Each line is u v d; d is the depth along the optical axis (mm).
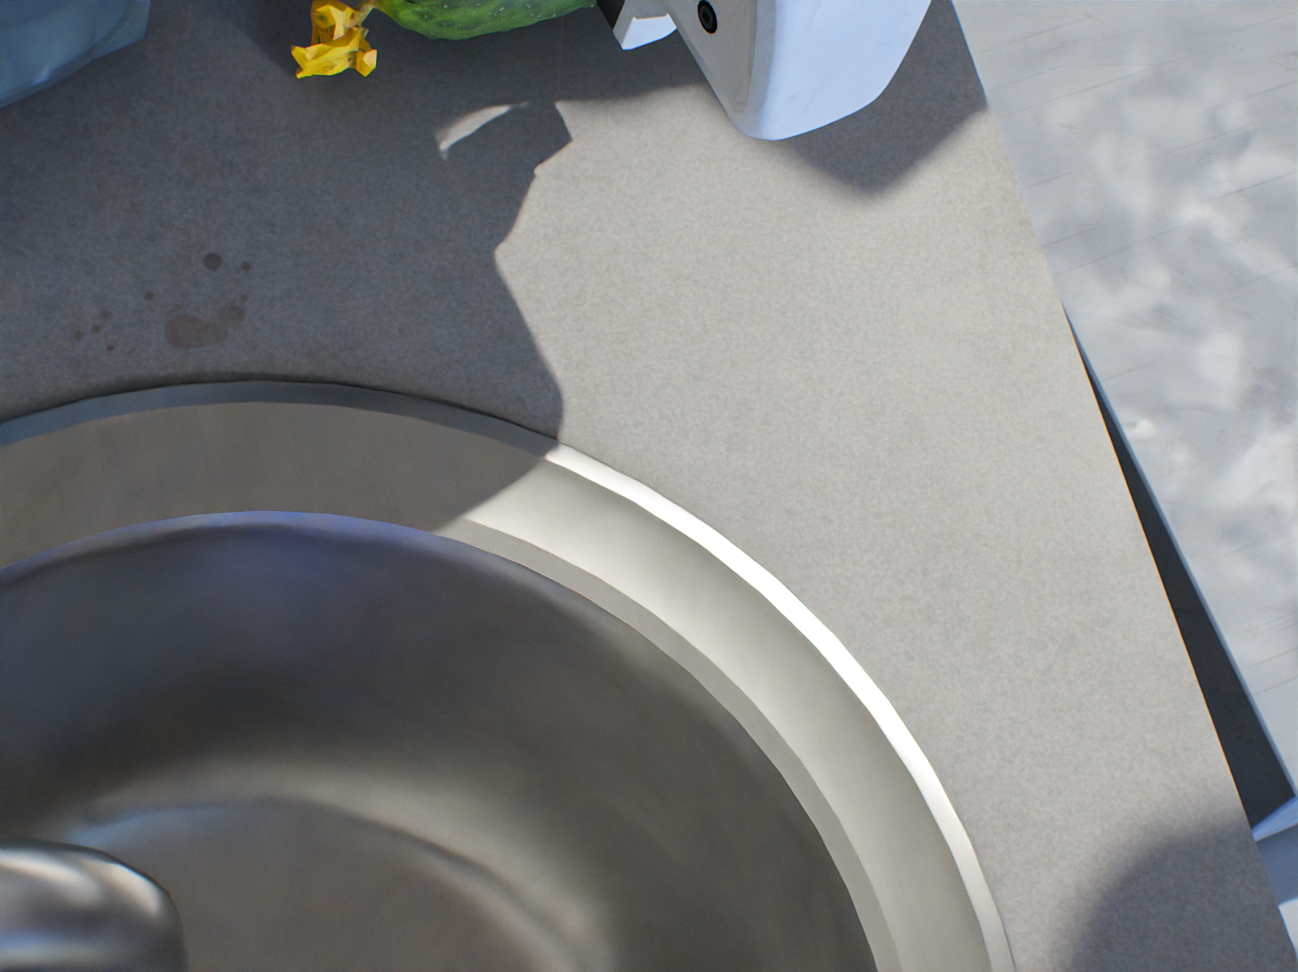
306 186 880
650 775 900
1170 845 859
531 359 874
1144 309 1571
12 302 855
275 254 872
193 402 851
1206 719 873
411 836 972
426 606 884
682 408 877
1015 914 845
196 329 861
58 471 840
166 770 957
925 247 906
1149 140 1603
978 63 1601
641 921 947
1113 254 1578
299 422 855
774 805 852
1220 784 867
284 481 849
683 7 817
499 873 969
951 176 915
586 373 876
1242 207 1599
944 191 913
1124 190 1591
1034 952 843
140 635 897
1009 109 1596
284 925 965
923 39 928
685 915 928
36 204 865
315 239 875
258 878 967
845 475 879
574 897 961
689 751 873
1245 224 1596
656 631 853
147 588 870
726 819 880
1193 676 876
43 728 921
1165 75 1617
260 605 893
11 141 870
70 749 936
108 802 956
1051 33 1614
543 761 933
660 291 888
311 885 969
